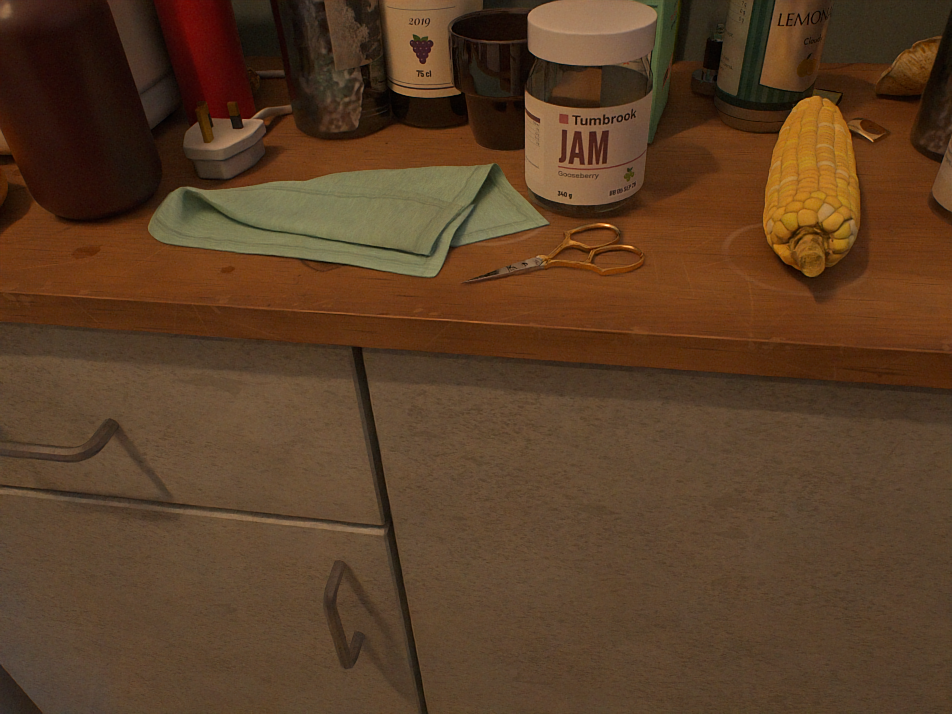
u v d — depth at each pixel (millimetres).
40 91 411
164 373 458
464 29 521
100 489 548
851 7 614
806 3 474
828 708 574
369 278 411
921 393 376
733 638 536
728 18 511
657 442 427
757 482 434
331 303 394
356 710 709
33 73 405
